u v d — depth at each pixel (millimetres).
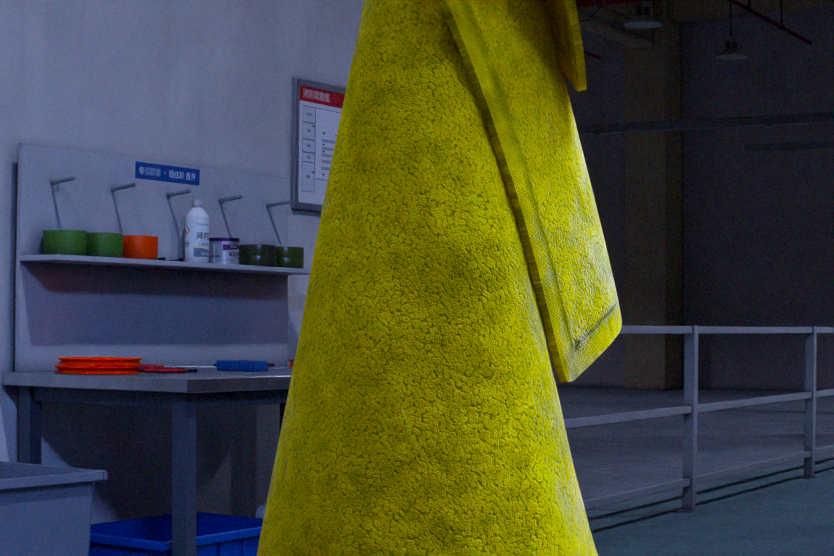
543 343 402
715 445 13385
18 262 4273
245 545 4327
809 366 10351
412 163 391
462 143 392
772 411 18882
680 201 26288
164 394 4001
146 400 4032
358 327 389
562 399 22250
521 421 384
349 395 388
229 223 5059
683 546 7126
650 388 25798
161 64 4853
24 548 3704
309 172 5492
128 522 4468
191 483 3967
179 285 4848
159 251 4770
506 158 398
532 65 417
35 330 4322
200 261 4769
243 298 5118
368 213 393
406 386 382
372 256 390
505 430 382
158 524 4579
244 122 5207
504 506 378
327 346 395
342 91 5662
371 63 401
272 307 5249
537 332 399
